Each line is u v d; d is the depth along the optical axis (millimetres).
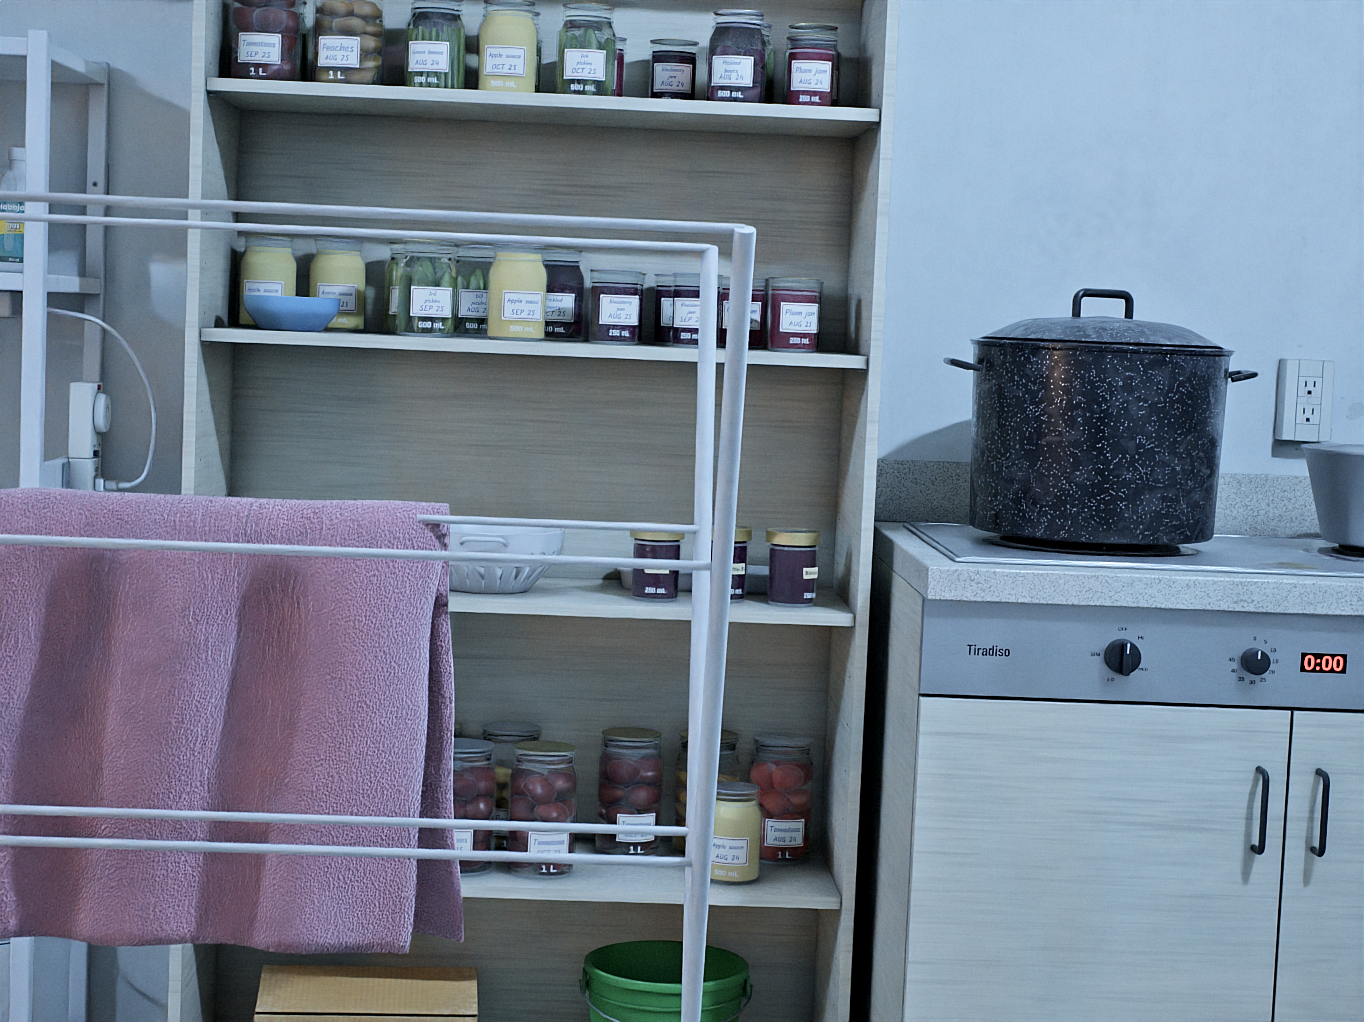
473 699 3391
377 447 3355
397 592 1829
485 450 3361
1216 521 3401
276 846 1675
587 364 3356
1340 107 3372
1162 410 2921
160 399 3343
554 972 3431
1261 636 2822
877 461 3374
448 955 3422
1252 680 2826
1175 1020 2859
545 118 3225
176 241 3325
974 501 3059
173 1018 3099
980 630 2808
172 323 3334
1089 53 3352
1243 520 3402
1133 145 3366
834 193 3349
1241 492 3399
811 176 3346
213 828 1843
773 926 3437
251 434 3346
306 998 3174
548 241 1913
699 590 1839
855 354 3227
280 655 1837
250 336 3038
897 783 2975
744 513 3383
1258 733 2832
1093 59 3353
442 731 1874
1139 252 3379
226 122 3189
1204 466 2974
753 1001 3446
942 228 3365
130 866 1823
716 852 3173
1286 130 3372
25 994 3015
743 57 3096
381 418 3351
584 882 3155
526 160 3328
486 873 3181
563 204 3335
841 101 3338
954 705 2815
